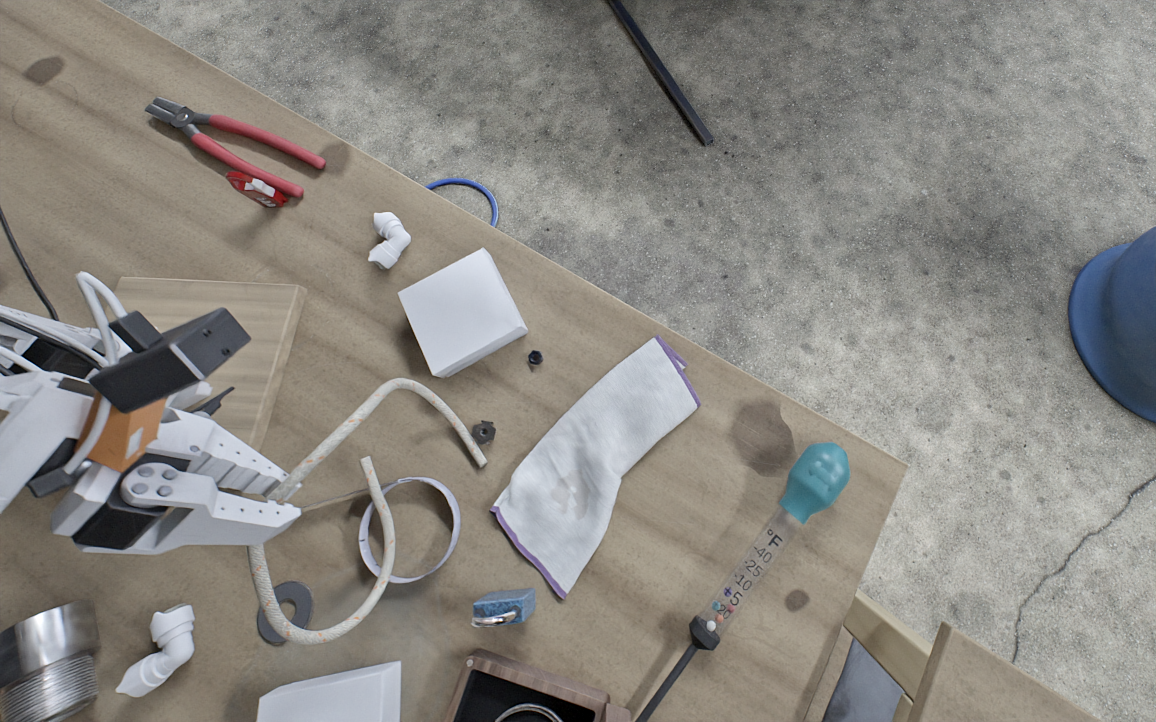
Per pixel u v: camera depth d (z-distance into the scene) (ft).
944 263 4.656
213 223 1.928
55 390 0.894
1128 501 4.030
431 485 1.639
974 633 3.749
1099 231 4.756
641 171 4.951
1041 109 5.178
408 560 1.571
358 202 1.955
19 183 1.980
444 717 1.392
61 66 2.152
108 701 1.465
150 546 0.988
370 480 1.560
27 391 0.884
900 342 4.429
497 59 5.372
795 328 4.469
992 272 4.629
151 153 2.023
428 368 1.757
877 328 4.468
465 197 4.866
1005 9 5.585
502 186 4.902
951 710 1.292
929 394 4.290
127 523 0.924
